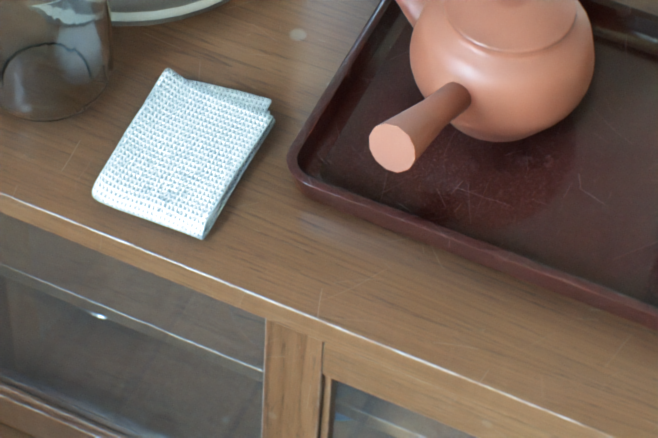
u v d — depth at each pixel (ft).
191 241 3.446
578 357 3.290
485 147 3.587
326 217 3.488
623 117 3.644
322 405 3.564
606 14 3.781
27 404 4.223
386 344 3.302
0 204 3.540
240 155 3.540
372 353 3.329
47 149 3.587
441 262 3.423
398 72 3.713
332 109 3.607
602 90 3.690
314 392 3.520
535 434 3.300
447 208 3.486
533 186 3.525
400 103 3.658
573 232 3.454
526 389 3.244
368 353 3.334
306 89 3.701
